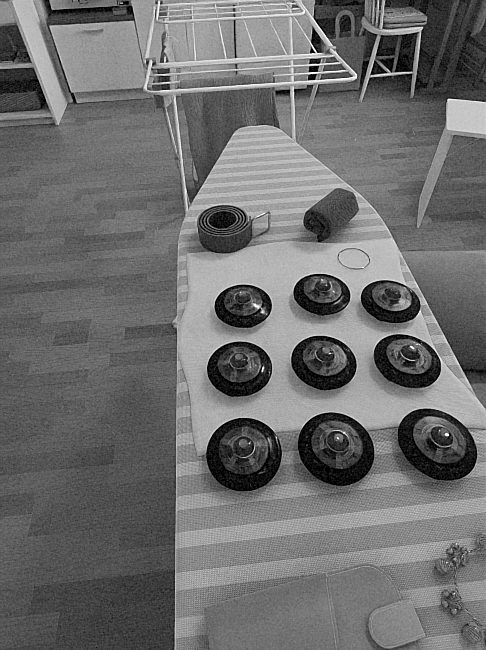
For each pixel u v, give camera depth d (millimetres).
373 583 349
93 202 2328
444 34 2843
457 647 332
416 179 2394
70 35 2812
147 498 1278
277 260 637
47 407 1493
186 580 367
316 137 2753
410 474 422
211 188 772
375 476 422
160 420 1448
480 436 446
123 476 1324
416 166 2486
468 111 1796
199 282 610
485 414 462
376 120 2890
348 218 654
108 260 2004
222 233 627
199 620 348
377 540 384
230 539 387
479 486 413
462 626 341
